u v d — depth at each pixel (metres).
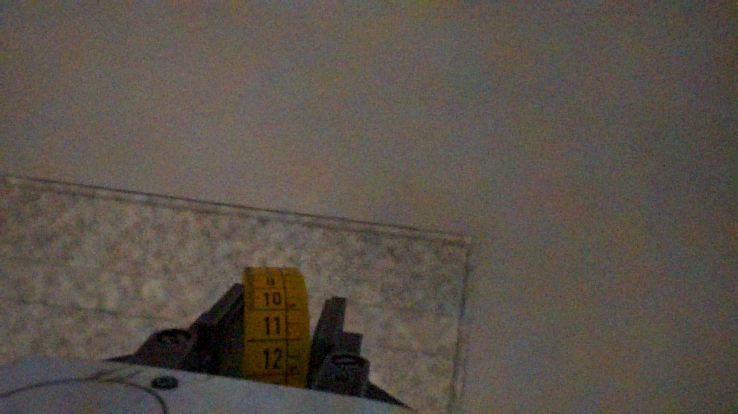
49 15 0.409
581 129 0.410
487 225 0.400
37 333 0.378
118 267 0.385
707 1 0.425
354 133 0.405
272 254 0.389
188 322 0.381
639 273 0.398
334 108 0.407
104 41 0.408
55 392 0.097
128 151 0.399
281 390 0.111
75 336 0.378
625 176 0.407
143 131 0.401
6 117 0.399
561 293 0.395
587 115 0.411
